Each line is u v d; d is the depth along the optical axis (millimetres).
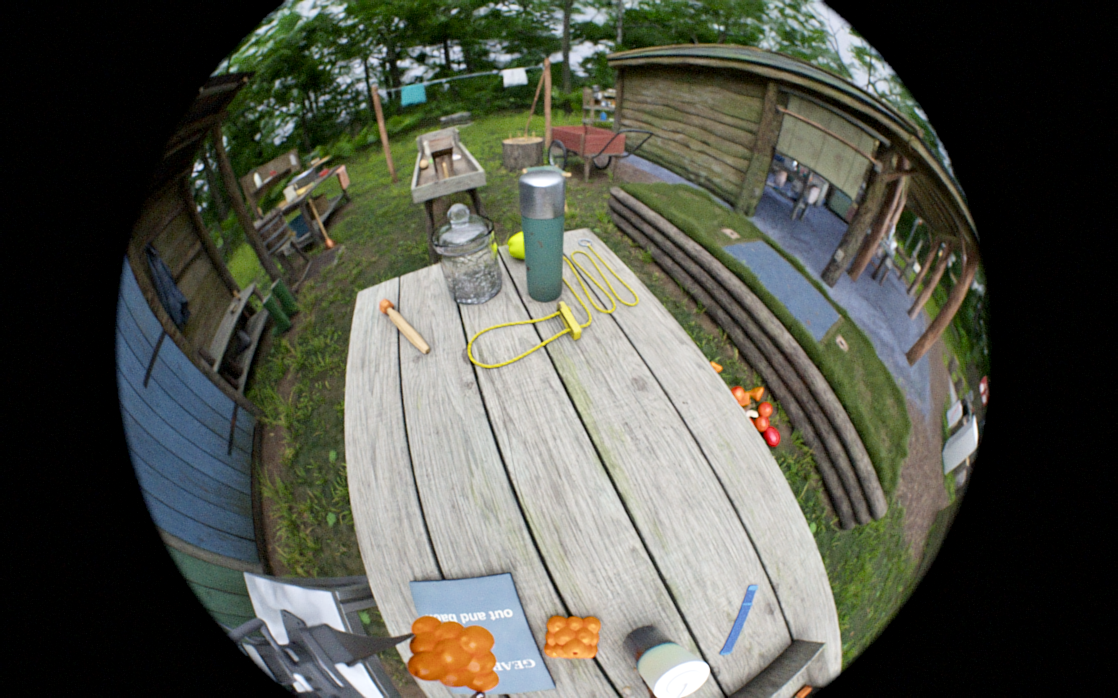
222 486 443
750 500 309
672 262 1720
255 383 1198
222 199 3558
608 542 297
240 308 1101
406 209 2628
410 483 339
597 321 536
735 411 408
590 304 565
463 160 1816
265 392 1165
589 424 407
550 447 385
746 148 2182
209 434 482
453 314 550
